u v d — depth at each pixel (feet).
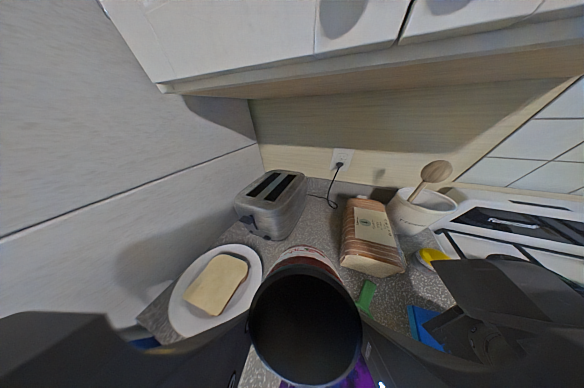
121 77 0.615
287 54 0.364
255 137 1.622
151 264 0.940
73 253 0.623
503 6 0.223
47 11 0.445
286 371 0.210
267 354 0.220
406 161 1.319
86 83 0.541
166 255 1.019
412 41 0.299
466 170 1.187
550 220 0.995
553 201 1.027
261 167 1.929
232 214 1.611
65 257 0.606
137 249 0.843
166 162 0.861
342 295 0.239
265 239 1.217
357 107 1.147
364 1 0.265
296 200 1.199
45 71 0.466
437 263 0.454
